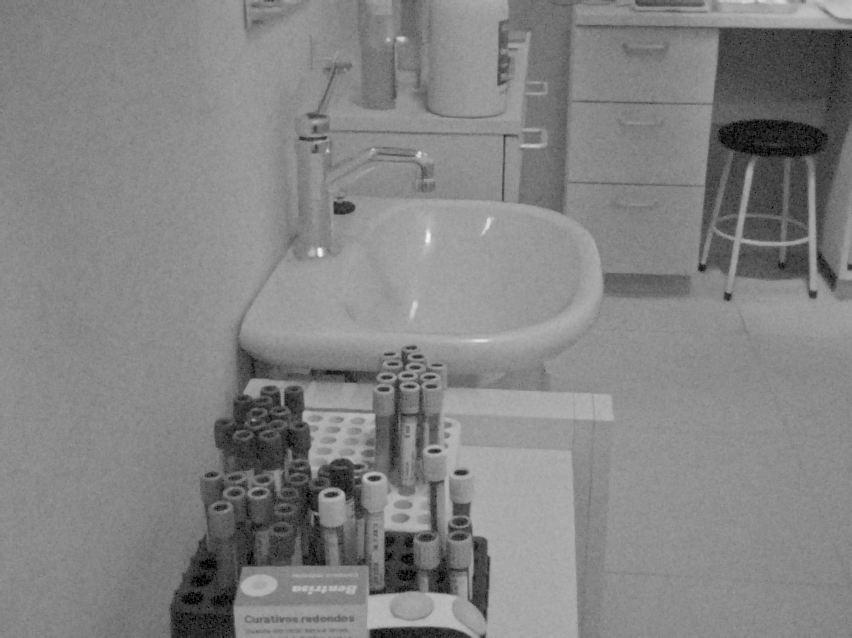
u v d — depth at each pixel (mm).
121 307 736
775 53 3593
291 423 816
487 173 1419
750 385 2910
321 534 754
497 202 1359
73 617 677
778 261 3724
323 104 1176
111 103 706
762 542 2246
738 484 2453
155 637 830
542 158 3826
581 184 3355
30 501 612
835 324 3287
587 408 966
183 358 871
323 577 640
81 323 672
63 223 641
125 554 761
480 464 940
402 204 1354
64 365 650
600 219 3389
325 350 987
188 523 900
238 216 1015
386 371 848
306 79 1284
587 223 3398
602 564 1000
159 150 798
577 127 3293
